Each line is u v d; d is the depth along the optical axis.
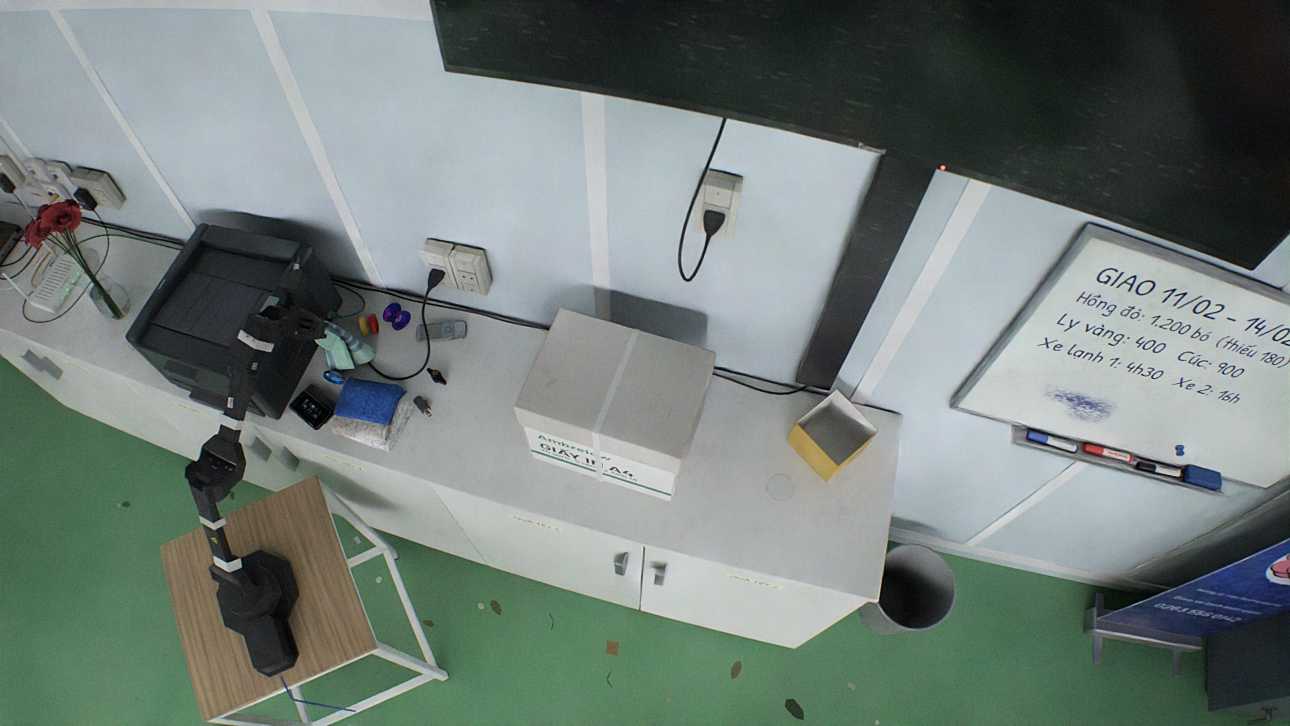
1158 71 0.655
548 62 0.920
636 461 1.357
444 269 1.533
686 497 1.505
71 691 1.961
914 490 1.948
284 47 1.120
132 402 1.895
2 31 1.211
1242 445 1.277
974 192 1.008
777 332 1.483
